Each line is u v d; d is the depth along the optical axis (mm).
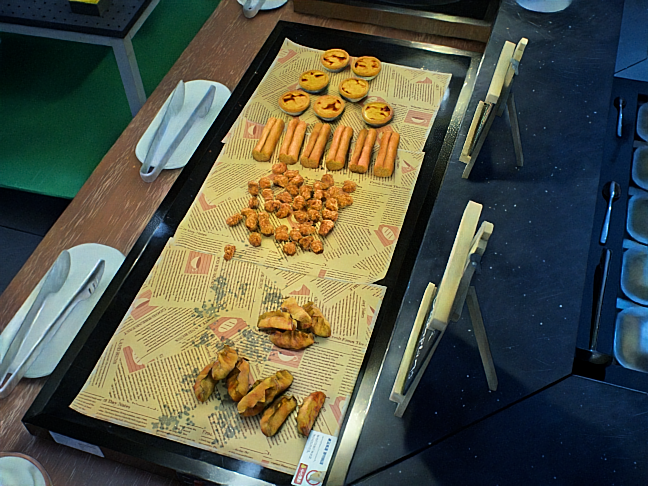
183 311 1059
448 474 814
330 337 1023
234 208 1184
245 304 1063
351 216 1165
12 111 2414
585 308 1034
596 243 1108
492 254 1010
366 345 1013
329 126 1271
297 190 1186
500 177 1104
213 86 1384
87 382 989
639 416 851
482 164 1122
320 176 1224
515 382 884
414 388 826
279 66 1417
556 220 1046
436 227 1045
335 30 1488
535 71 1263
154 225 1166
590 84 1235
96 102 2430
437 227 1045
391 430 850
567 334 925
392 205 1178
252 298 1070
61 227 1231
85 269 1164
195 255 1124
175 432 939
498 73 1004
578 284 974
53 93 2467
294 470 902
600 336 1004
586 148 1138
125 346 1024
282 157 1232
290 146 1239
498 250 1014
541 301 958
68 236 1218
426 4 1538
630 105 1306
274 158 1255
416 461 825
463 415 859
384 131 1290
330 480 892
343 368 991
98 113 2393
